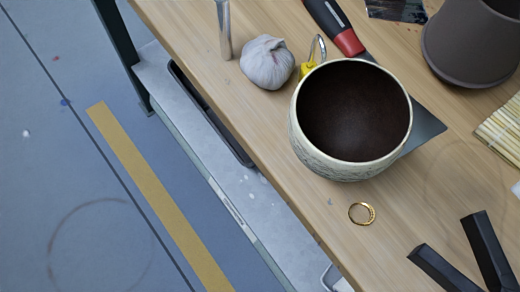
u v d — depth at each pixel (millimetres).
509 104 419
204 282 1215
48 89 1420
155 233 1261
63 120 1383
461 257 379
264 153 410
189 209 1286
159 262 1233
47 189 1304
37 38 1487
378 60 447
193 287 1210
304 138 325
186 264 1231
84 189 1305
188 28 458
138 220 1274
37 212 1279
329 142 401
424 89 436
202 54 447
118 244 1249
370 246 381
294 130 334
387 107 373
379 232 385
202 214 1282
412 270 374
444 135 419
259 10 467
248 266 1231
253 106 427
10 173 1320
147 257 1237
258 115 424
